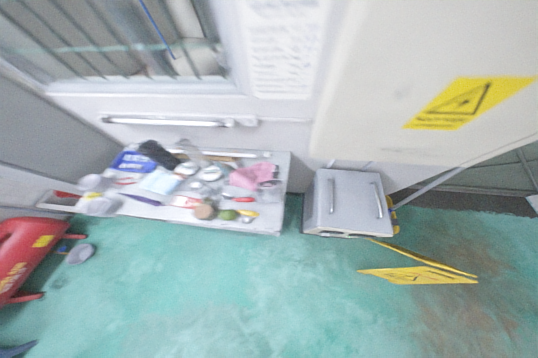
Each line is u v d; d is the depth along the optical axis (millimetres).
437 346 977
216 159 862
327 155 584
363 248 1297
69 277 1320
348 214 773
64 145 784
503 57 251
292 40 389
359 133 453
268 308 1128
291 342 1027
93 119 810
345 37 296
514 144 423
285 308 1122
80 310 1192
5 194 1243
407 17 221
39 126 699
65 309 1201
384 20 227
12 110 628
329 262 1258
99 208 748
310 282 1195
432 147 473
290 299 1147
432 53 256
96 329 1126
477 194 1481
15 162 651
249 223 665
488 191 1494
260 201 676
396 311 1076
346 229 742
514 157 1007
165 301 1189
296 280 1207
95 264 1362
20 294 1202
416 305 1086
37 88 662
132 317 1149
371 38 248
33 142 689
